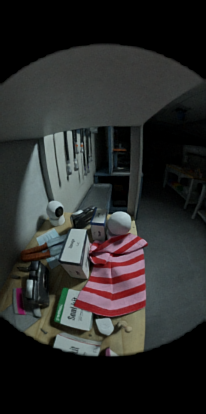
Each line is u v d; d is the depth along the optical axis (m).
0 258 0.163
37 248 0.287
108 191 1.204
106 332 0.081
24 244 0.295
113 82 0.063
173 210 2.060
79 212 0.392
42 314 0.102
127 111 0.164
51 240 0.337
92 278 0.224
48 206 0.383
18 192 0.284
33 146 0.327
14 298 0.103
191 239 1.254
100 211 0.368
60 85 0.056
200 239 1.192
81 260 0.189
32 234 0.353
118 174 1.517
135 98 0.101
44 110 0.111
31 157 0.330
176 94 0.057
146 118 0.195
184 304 0.437
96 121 0.249
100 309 0.132
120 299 0.169
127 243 0.322
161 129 4.262
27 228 0.327
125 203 2.062
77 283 0.212
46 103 0.089
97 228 0.328
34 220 0.375
